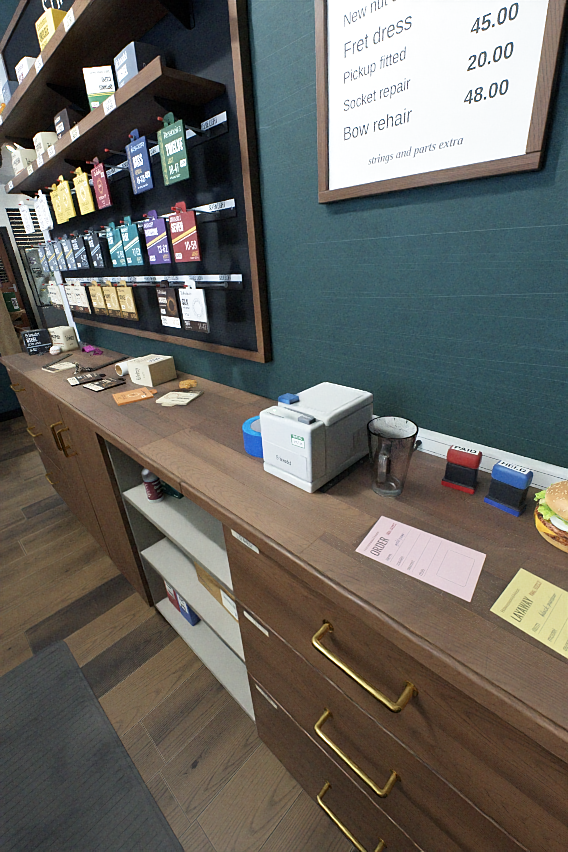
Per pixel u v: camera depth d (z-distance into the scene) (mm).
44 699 1180
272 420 636
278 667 705
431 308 659
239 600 733
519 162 488
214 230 959
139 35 890
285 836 868
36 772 1000
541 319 549
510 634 386
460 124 526
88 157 1173
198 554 891
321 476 646
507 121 488
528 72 456
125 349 1688
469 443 684
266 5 672
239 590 706
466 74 500
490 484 573
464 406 679
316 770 759
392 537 529
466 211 569
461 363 656
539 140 465
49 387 1303
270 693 787
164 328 1323
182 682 1217
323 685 599
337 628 510
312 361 906
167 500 1100
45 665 1285
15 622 1458
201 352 1244
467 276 600
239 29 701
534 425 606
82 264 1349
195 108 839
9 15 1393
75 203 1491
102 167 1030
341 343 826
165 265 1178
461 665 361
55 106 1250
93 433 1066
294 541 535
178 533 964
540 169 486
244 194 835
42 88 1114
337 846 846
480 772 405
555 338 545
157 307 1307
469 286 603
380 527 550
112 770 1000
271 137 766
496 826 418
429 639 388
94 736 1077
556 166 477
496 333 599
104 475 1147
